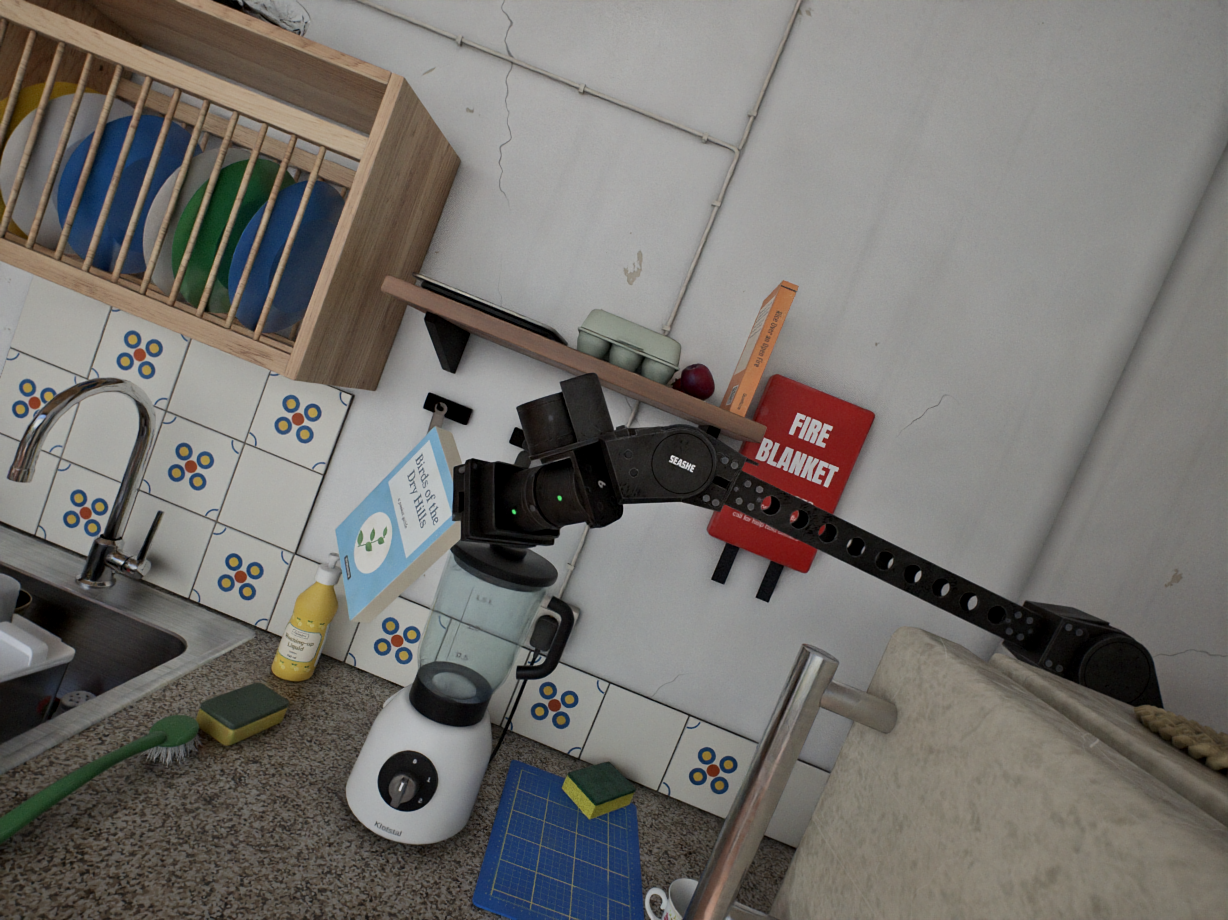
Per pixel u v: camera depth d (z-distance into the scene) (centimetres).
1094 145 101.0
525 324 86.9
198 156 84.5
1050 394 103.5
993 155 101.7
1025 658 52.9
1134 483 91.5
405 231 95.7
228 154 88.4
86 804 65.2
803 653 34.5
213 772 75.7
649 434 48.7
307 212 88.6
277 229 85.3
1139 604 82.8
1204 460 81.8
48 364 108.8
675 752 108.5
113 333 107.9
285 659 98.2
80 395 86.5
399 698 80.0
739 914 35.5
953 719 29.7
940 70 101.2
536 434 50.5
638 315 105.3
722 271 104.4
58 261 83.3
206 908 59.7
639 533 107.4
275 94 103.6
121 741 74.8
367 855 72.7
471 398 107.2
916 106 101.7
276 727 87.5
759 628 107.6
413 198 94.1
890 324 103.9
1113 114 100.6
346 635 109.5
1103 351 102.8
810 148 102.7
